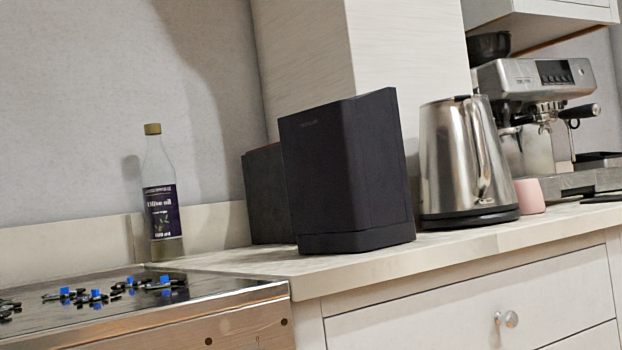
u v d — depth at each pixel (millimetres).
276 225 1170
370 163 794
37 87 1096
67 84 1126
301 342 667
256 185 1226
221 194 1278
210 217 1238
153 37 1229
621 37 2168
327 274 666
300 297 643
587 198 1369
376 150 806
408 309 758
